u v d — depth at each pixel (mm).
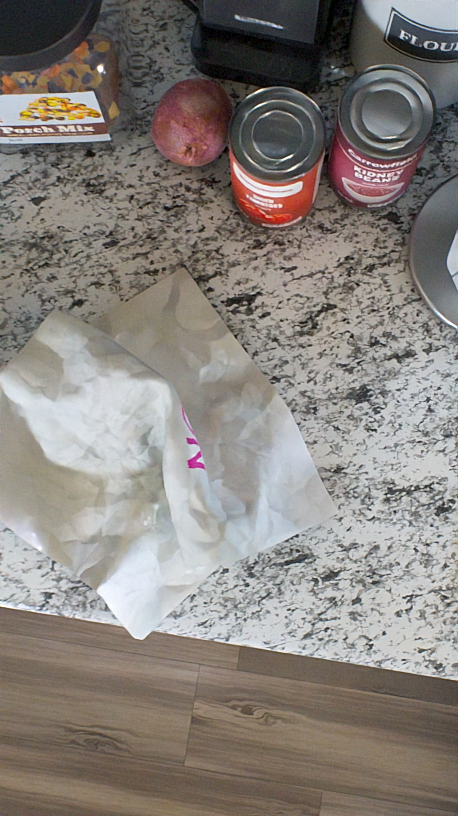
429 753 1605
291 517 740
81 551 753
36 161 805
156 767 1610
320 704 1620
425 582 750
